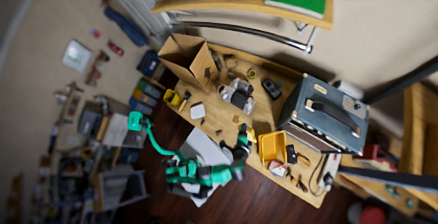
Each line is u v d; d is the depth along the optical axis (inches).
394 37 5.28
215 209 53.87
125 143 70.69
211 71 29.80
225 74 33.37
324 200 35.36
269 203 45.47
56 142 38.59
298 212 38.85
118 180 69.96
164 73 98.18
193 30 35.17
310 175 18.68
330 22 6.38
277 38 12.96
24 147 26.94
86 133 46.49
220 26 17.31
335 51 13.59
